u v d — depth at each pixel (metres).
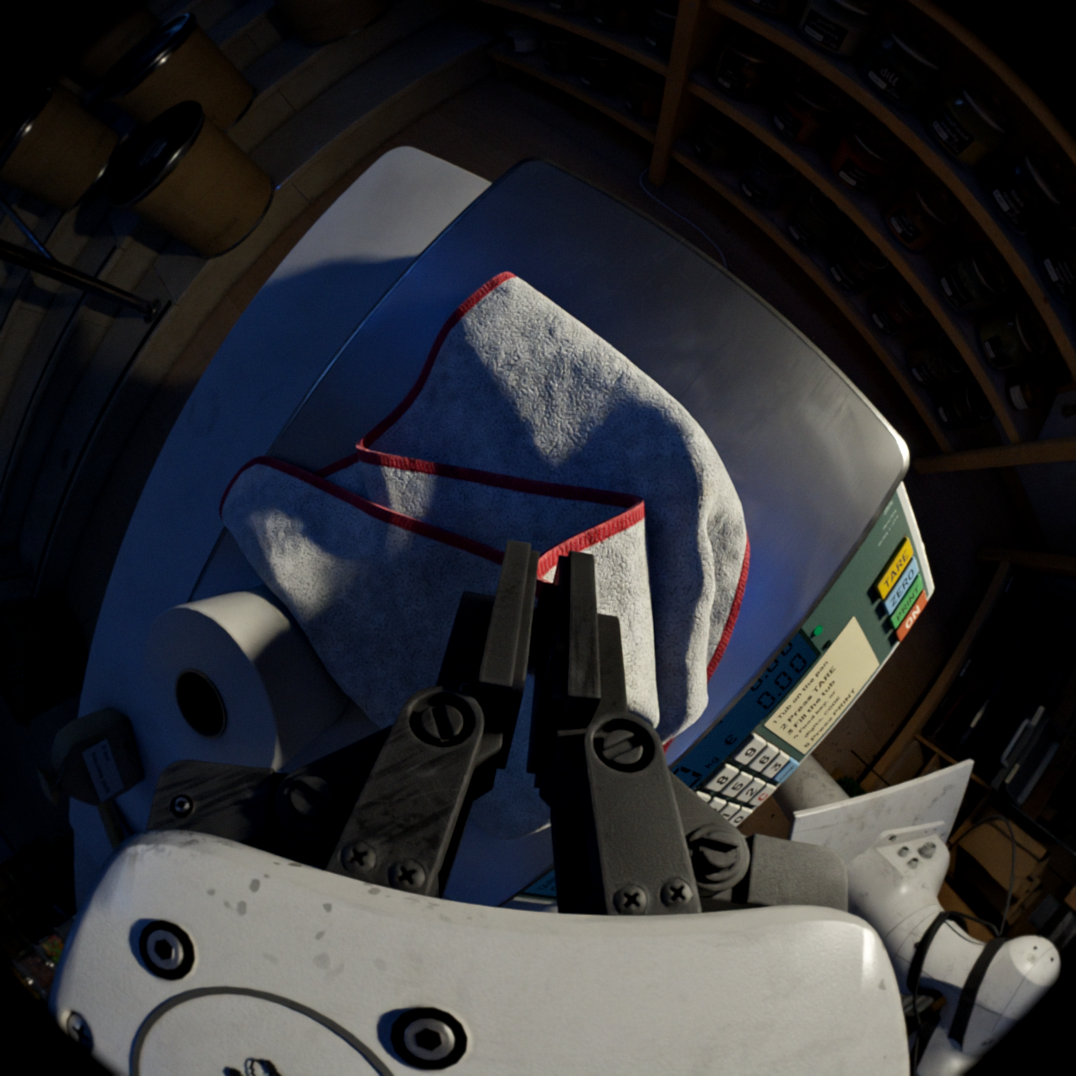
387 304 0.173
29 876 1.525
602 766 0.059
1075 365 0.363
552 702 0.069
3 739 1.597
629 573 0.129
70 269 0.627
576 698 0.066
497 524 0.163
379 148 1.094
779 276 1.034
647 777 0.058
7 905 1.119
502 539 0.164
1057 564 0.669
